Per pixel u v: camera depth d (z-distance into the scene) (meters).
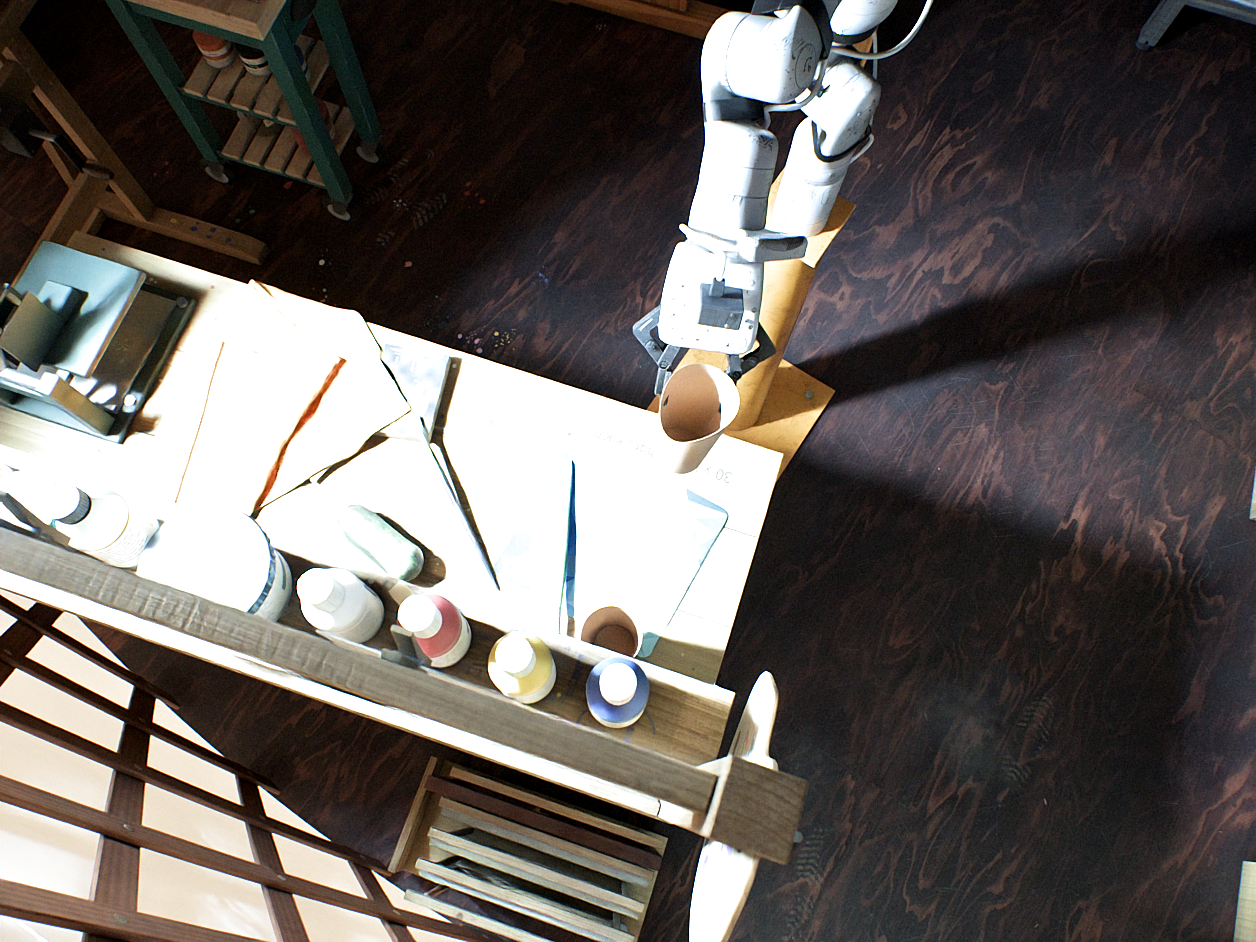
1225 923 2.078
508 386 1.455
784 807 0.458
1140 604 2.293
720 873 0.806
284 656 0.494
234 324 1.476
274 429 1.396
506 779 2.136
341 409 1.432
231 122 2.659
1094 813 2.142
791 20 0.839
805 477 2.373
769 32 0.842
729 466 1.423
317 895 1.530
